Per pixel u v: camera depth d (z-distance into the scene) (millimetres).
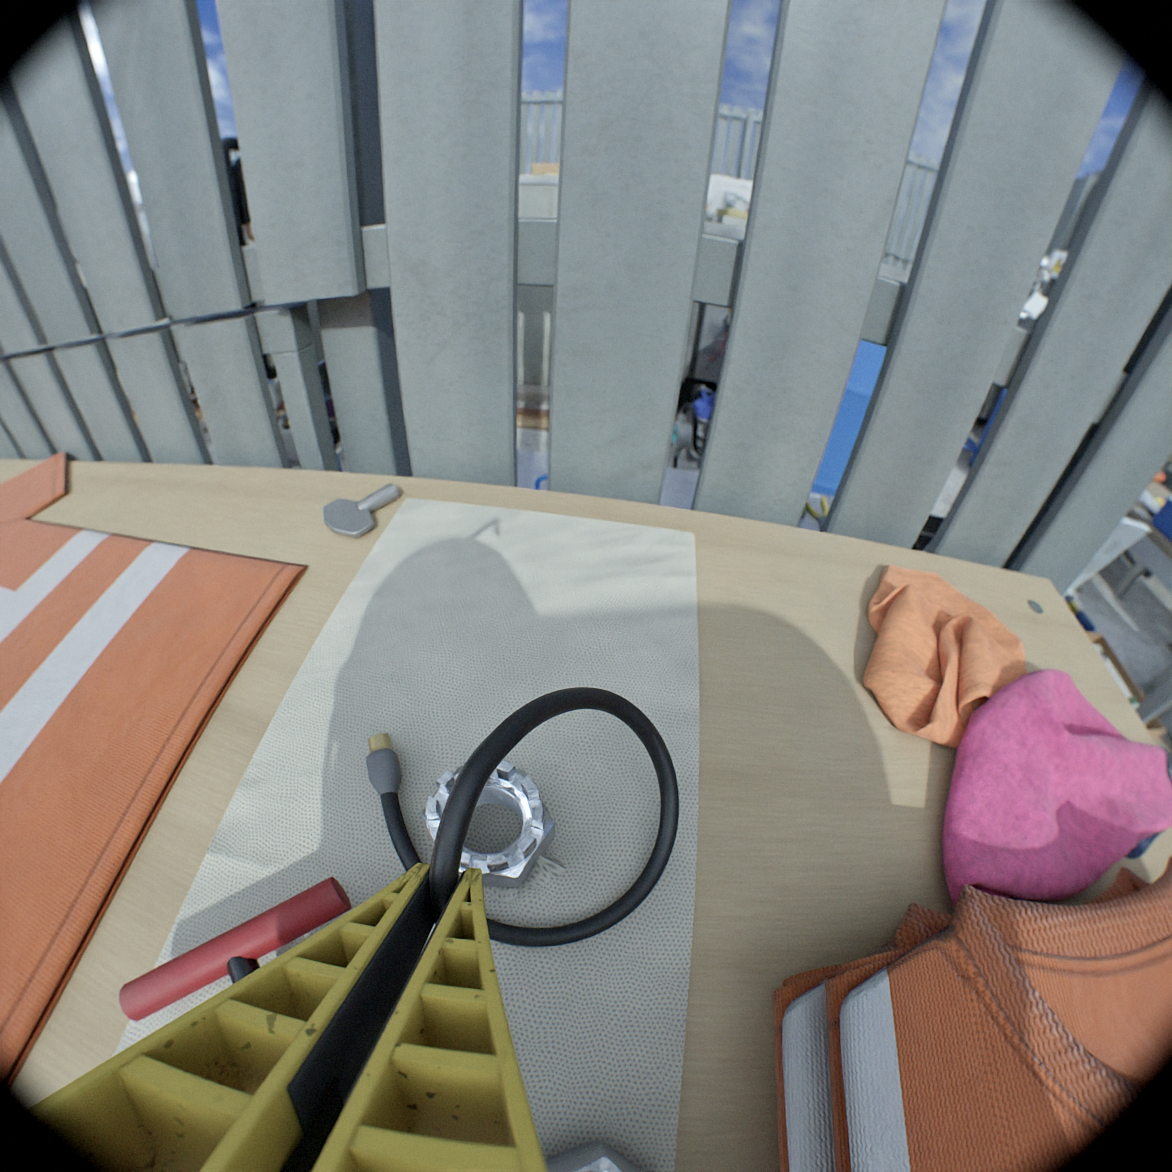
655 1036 129
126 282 284
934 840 182
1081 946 100
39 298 290
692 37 165
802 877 176
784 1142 86
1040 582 339
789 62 165
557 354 317
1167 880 109
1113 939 99
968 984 96
